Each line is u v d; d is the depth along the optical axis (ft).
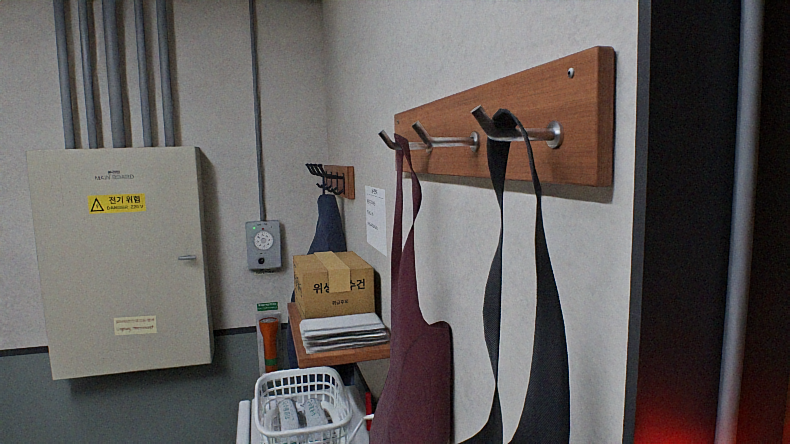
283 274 6.141
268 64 5.809
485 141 1.727
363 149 4.027
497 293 1.418
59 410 5.646
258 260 5.851
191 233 5.391
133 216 5.220
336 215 4.978
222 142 5.780
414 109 2.480
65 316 5.157
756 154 1.091
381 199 3.487
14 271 5.368
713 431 1.228
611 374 1.236
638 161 1.104
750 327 1.218
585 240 1.312
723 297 1.182
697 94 1.093
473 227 2.013
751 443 1.270
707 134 1.113
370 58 3.608
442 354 2.267
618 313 1.201
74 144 5.241
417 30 2.548
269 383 6.250
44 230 5.013
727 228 1.160
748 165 1.092
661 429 1.181
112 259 5.214
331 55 5.400
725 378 1.168
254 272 6.044
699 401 1.202
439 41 2.257
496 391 1.438
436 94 2.335
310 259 3.948
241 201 5.912
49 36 5.194
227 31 5.651
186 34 5.544
